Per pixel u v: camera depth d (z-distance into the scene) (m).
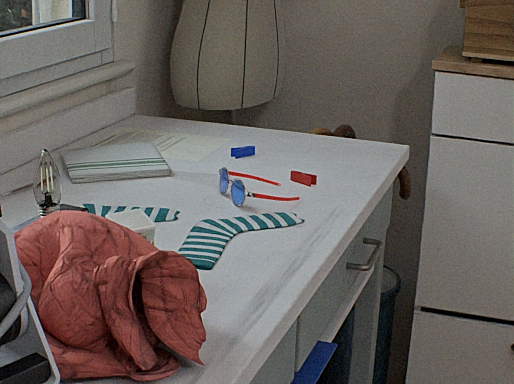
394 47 1.894
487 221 1.664
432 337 1.790
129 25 1.698
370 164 1.413
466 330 1.755
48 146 1.439
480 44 1.575
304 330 1.027
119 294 0.697
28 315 0.564
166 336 0.720
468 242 1.693
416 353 1.816
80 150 1.411
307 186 1.288
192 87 1.689
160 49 1.852
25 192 1.232
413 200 1.993
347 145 1.529
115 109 1.652
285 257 1.016
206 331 0.828
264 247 1.045
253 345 0.802
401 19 1.867
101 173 1.287
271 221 1.119
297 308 0.914
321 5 1.926
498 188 1.635
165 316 0.724
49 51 1.403
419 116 1.923
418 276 1.758
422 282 1.759
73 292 0.700
